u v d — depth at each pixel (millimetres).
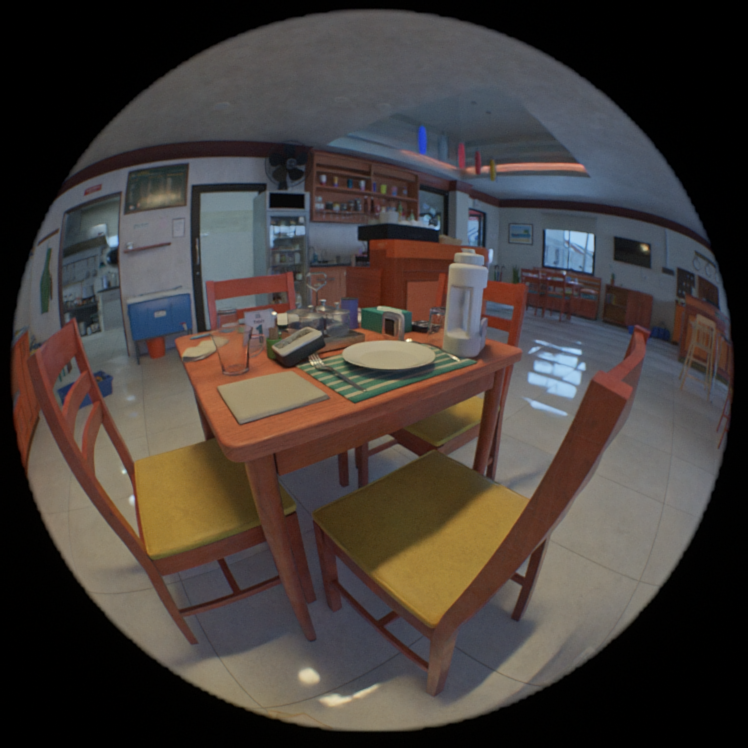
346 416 480
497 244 7607
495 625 715
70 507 928
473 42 1109
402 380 591
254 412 461
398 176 4894
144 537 514
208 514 615
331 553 702
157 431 1748
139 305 2797
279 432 421
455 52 1346
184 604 723
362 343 746
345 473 1380
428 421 1048
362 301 3293
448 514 659
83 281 4261
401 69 1756
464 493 715
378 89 2172
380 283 3039
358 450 1318
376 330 944
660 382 2528
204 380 590
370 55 1524
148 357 3208
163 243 3026
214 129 2650
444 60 1516
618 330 5055
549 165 4277
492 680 504
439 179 5692
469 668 574
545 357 3257
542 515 237
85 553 720
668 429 1650
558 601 742
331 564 716
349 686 538
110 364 2978
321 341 686
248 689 458
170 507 613
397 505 686
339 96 2313
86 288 4044
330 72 1800
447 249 3271
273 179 3779
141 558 459
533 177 4613
